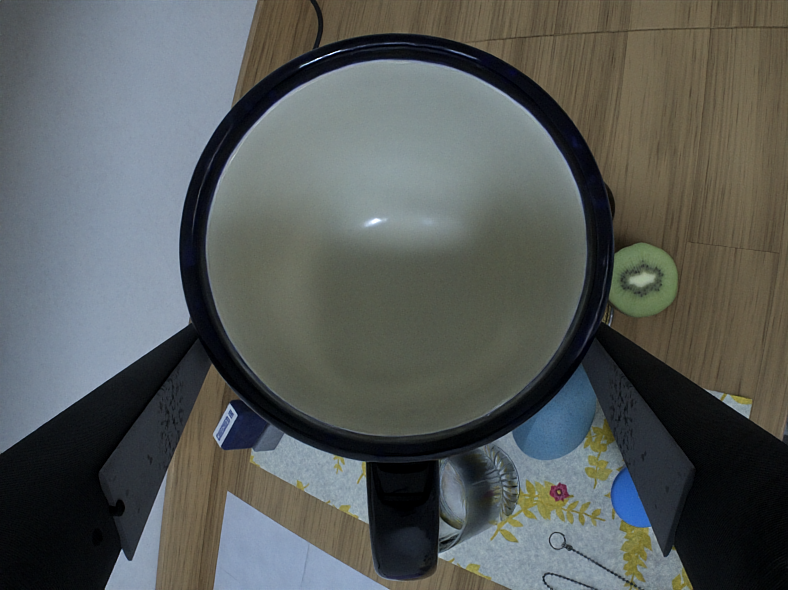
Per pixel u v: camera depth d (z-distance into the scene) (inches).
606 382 4.58
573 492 18.37
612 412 4.43
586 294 4.66
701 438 3.39
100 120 23.25
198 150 27.15
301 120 5.45
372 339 7.94
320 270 7.94
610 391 4.49
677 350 17.13
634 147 18.60
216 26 26.68
